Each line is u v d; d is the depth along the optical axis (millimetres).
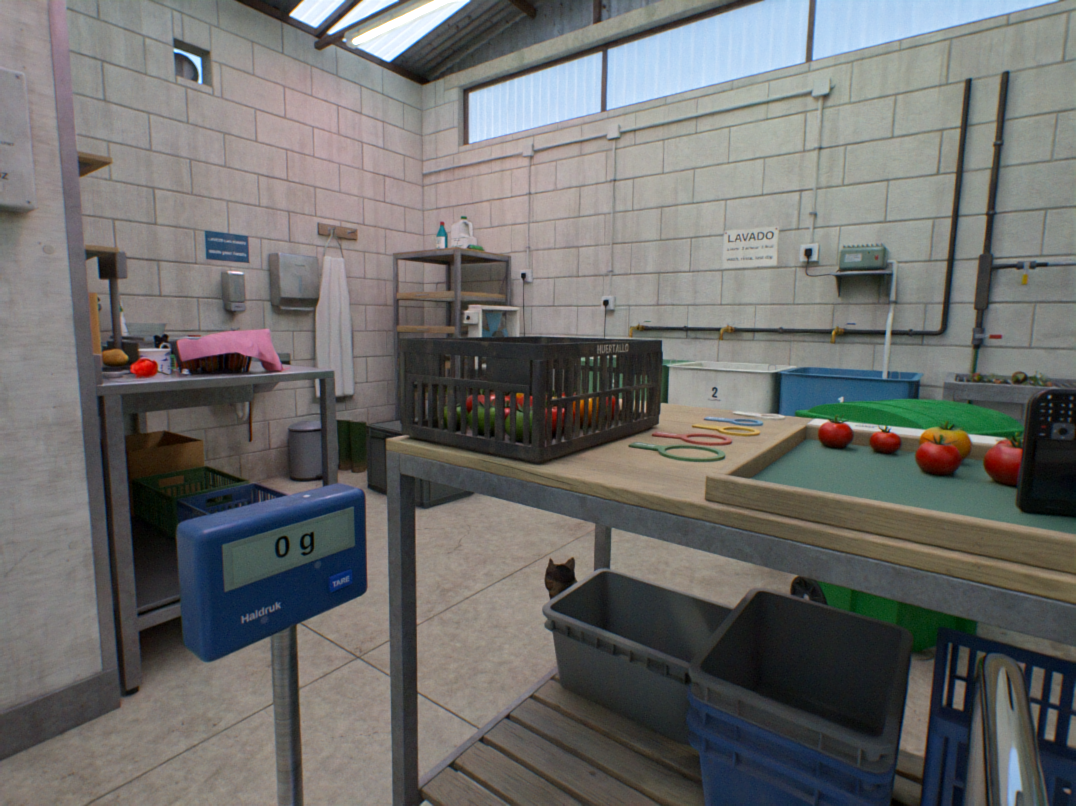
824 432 903
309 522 709
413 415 943
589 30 3676
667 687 1155
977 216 2589
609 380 932
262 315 3726
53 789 1298
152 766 1369
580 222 3844
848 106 2853
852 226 2890
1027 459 592
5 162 1251
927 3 2715
